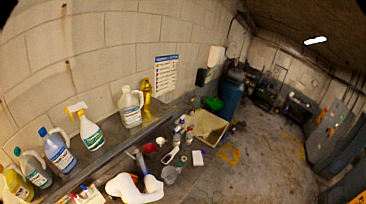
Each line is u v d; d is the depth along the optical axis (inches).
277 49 127.88
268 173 75.12
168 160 38.71
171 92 47.03
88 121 16.06
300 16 38.55
